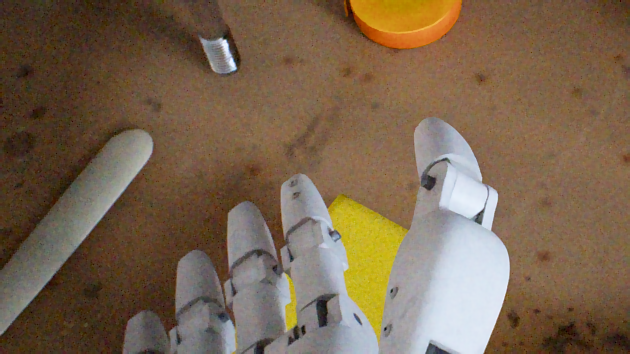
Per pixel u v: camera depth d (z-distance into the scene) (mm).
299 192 400
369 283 510
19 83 606
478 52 600
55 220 562
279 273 386
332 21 614
